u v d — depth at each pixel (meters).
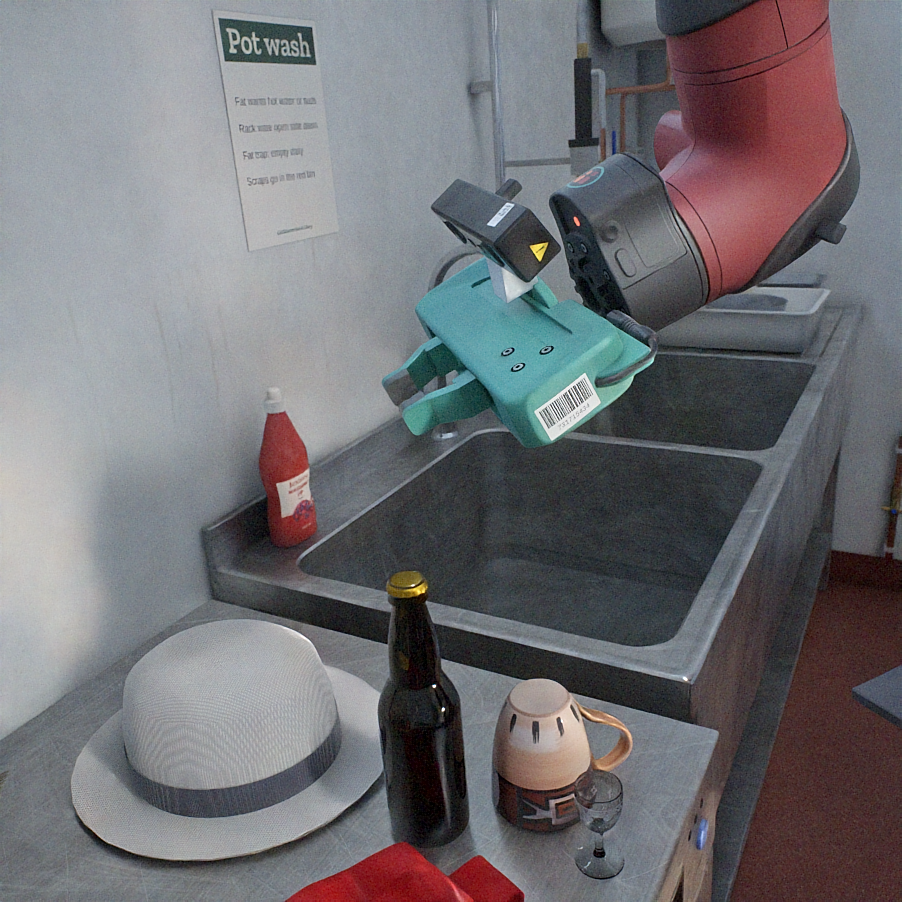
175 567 1.120
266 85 1.165
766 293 2.222
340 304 1.368
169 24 1.014
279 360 1.254
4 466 0.893
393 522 1.386
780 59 0.446
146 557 1.075
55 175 0.906
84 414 0.971
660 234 0.489
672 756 0.763
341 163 1.330
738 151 0.482
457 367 0.553
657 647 0.922
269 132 1.180
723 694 1.066
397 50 1.428
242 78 1.124
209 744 0.708
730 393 2.013
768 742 1.778
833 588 2.699
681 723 0.804
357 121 1.354
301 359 1.298
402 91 1.454
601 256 0.488
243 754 0.714
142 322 1.028
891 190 2.298
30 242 0.890
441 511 1.522
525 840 0.685
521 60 1.832
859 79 2.247
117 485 1.023
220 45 1.085
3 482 0.894
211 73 1.079
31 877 0.685
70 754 0.823
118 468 1.021
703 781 0.742
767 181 0.486
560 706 0.682
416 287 1.563
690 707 0.872
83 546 0.990
